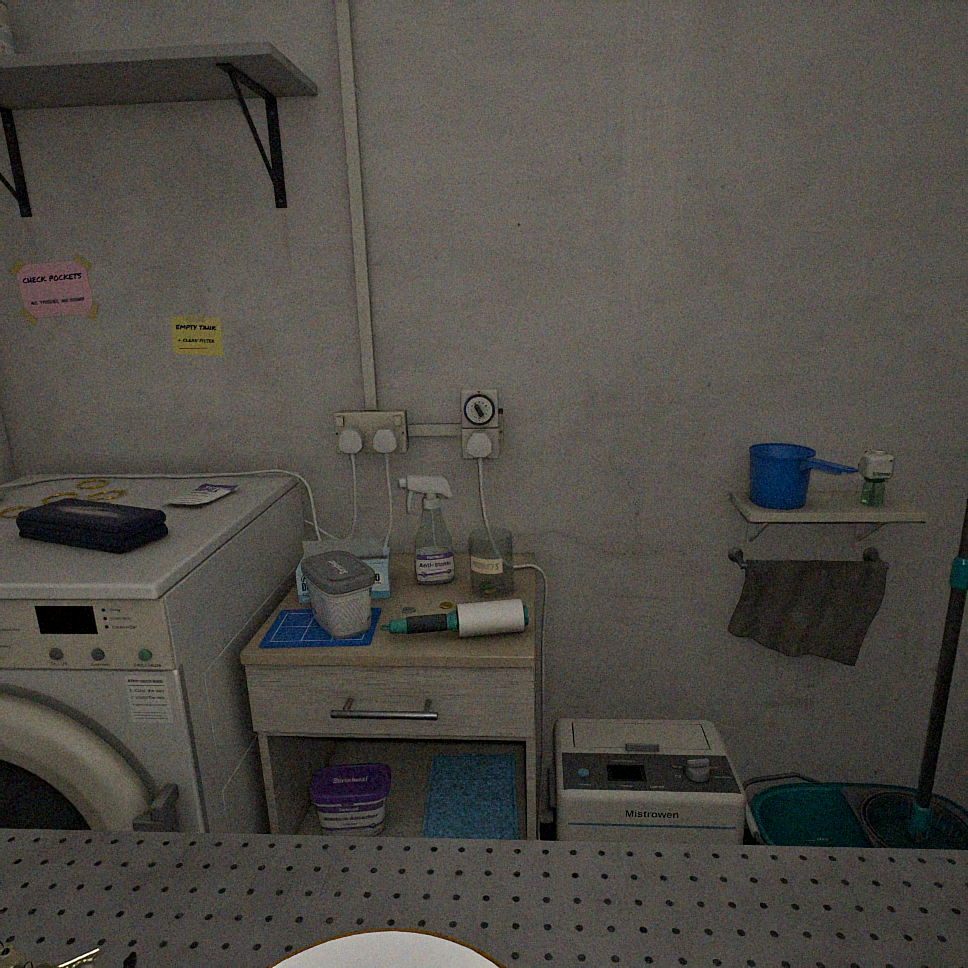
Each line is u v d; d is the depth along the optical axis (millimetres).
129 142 1330
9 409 1494
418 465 1468
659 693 1577
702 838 1174
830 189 1272
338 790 1278
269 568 1288
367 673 1105
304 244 1360
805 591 1416
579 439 1430
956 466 1394
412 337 1395
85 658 950
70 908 583
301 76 1193
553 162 1290
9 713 945
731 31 1214
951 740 1561
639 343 1369
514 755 1513
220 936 554
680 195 1292
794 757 1600
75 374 1463
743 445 1411
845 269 1308
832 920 554
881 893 577
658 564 1493
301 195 1335
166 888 603
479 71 1257
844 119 1240
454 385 1416
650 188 1292
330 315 1394
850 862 608
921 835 1417
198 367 1441
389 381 1423
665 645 1544
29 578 931
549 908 571
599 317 1361
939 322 1322
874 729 1567
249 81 1176
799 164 1264
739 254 1313
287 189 1334
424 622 1112
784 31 1209
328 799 1261
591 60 1241
